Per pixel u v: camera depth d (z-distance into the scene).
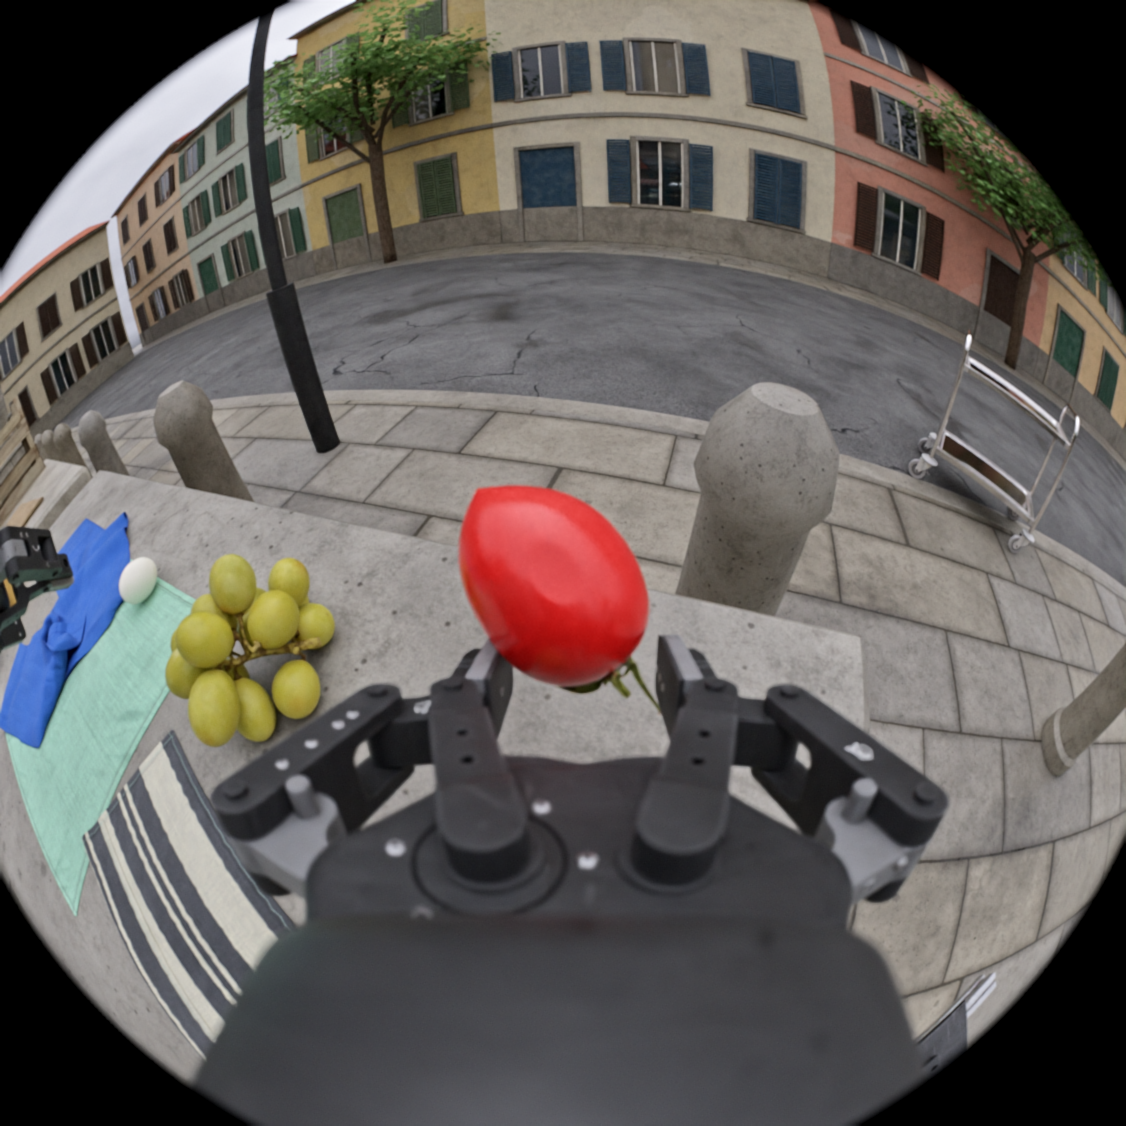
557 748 0.241
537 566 0.113
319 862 0.051
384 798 0.096
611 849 0.058
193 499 0.451
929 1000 0.347
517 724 0.253
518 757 0.084
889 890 0.051
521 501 0.121
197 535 0.397
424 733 0.104
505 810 0.056
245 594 0.229
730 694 0.101
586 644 0.115
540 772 0.077
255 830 0.058
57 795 0.166
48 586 0.123
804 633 0.281
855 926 0.620
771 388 0.535
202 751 0.232
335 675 0.278
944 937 0.484
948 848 0.670
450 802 0.057
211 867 0.175
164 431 0.942
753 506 0.556
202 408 1.018
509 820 0.054
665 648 0.134
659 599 0.309
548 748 0.242
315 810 0.068
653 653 0.280
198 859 0.176
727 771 0.065
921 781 0.056
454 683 0.108
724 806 0.054
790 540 0.602
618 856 0.055
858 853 0.053
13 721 0.191
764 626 0.288
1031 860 0.484
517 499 0.122
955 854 0.649
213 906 0.156
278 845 0.058
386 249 8.288
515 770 0.078
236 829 0.056
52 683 0.231
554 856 0.057
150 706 0.251
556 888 0.050
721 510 0.605
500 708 0.131
